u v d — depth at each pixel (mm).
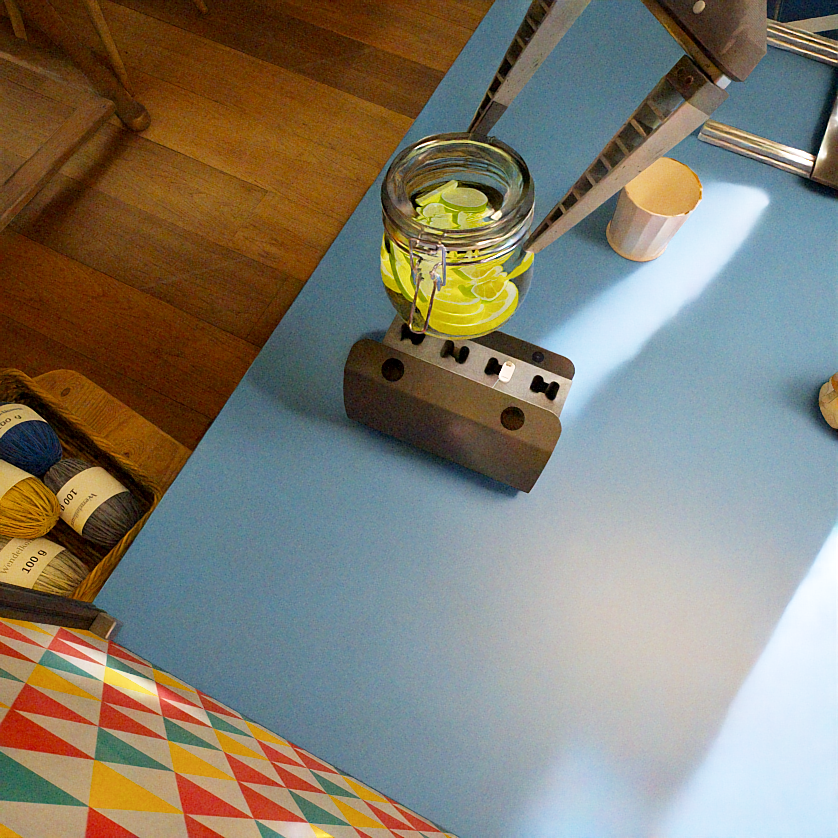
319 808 399
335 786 482
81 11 1974
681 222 704
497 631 600
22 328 1539
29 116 1803
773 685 587
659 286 754
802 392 704
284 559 621
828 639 603
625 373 708
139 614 598
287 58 1914
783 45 910
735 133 826
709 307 744
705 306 744
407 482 654
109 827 229
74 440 949
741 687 585
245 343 1537
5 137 1771
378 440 671
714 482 661
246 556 621
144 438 956
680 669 590
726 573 625
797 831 542
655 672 589
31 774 238
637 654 594
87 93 1840
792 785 555
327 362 705
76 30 1941
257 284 1603
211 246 1644
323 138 1795
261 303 1582
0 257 1616
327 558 622
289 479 652
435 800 545
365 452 665
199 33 1947
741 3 286
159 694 477
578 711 574
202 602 604
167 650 587
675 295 749
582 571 623
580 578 620
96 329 1542
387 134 1806
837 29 1793
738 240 782
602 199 363
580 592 615
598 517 644
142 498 913
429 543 630
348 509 641
